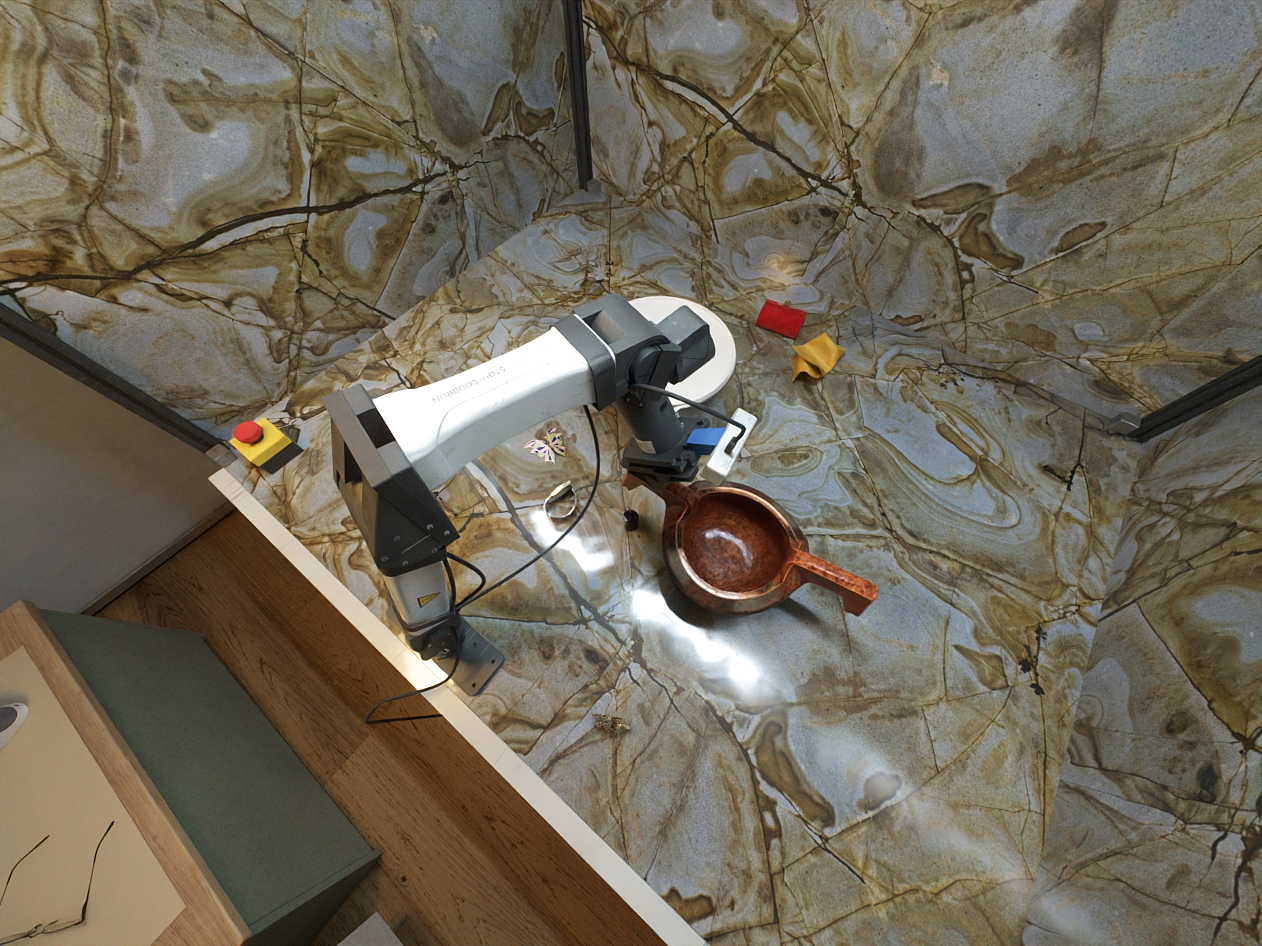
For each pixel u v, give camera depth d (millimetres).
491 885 1059
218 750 980
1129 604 643
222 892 718
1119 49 553
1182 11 510
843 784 576
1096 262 704
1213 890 397
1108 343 769
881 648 654
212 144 604
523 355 341
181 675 1097
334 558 718
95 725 816
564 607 681
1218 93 533
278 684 1263
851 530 742
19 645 881
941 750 594
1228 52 511
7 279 529
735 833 552
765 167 903
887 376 899
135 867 721
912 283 891
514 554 721
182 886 710
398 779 1157
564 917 1032
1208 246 623
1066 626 669
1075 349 804
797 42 733
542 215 1154
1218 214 598
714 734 602
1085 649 654
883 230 855
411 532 333
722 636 662
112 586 1345
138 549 1344
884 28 661
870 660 646
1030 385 888
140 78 527
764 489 778
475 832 1106
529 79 921
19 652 874
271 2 577
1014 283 789
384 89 727
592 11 892
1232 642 499
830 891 526
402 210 856
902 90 697
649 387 379
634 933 1020
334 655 1299
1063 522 749
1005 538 735
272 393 847
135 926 688
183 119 571
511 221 1084
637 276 1042
